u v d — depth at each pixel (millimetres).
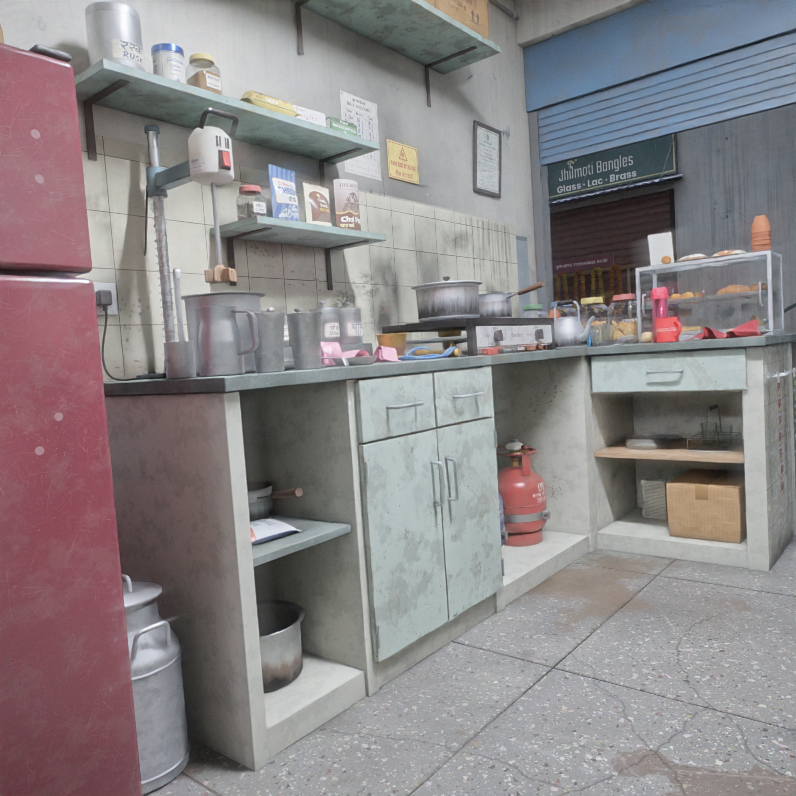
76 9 1756
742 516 2586
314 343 1622
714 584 2374
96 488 1158
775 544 2541
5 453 1047
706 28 3042
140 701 1387
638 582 2435
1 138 1048
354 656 1759
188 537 1531
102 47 1648
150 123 1916
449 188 3065
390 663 1821
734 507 2568
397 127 2780
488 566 2157
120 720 1187
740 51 2993
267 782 1417
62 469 1114
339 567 1764
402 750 1499
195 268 2015
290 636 1688
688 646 1909
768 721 1517
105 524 1170
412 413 1860
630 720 1557
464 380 2061
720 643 1914
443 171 3030
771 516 2490
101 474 1165
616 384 2721
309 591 1846
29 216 1078
